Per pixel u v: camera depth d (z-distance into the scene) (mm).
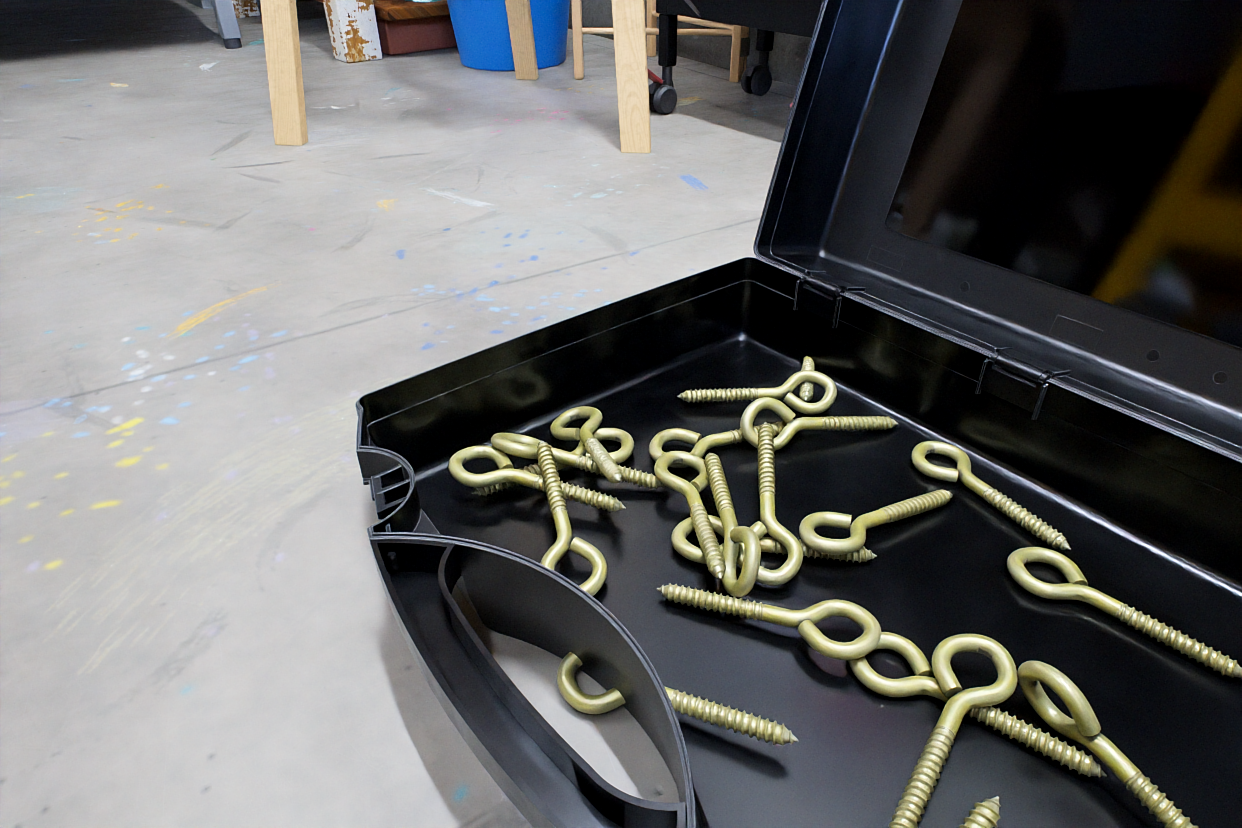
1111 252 477
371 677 361
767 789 313
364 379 577
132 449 507
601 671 342
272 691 355
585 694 341
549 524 442
